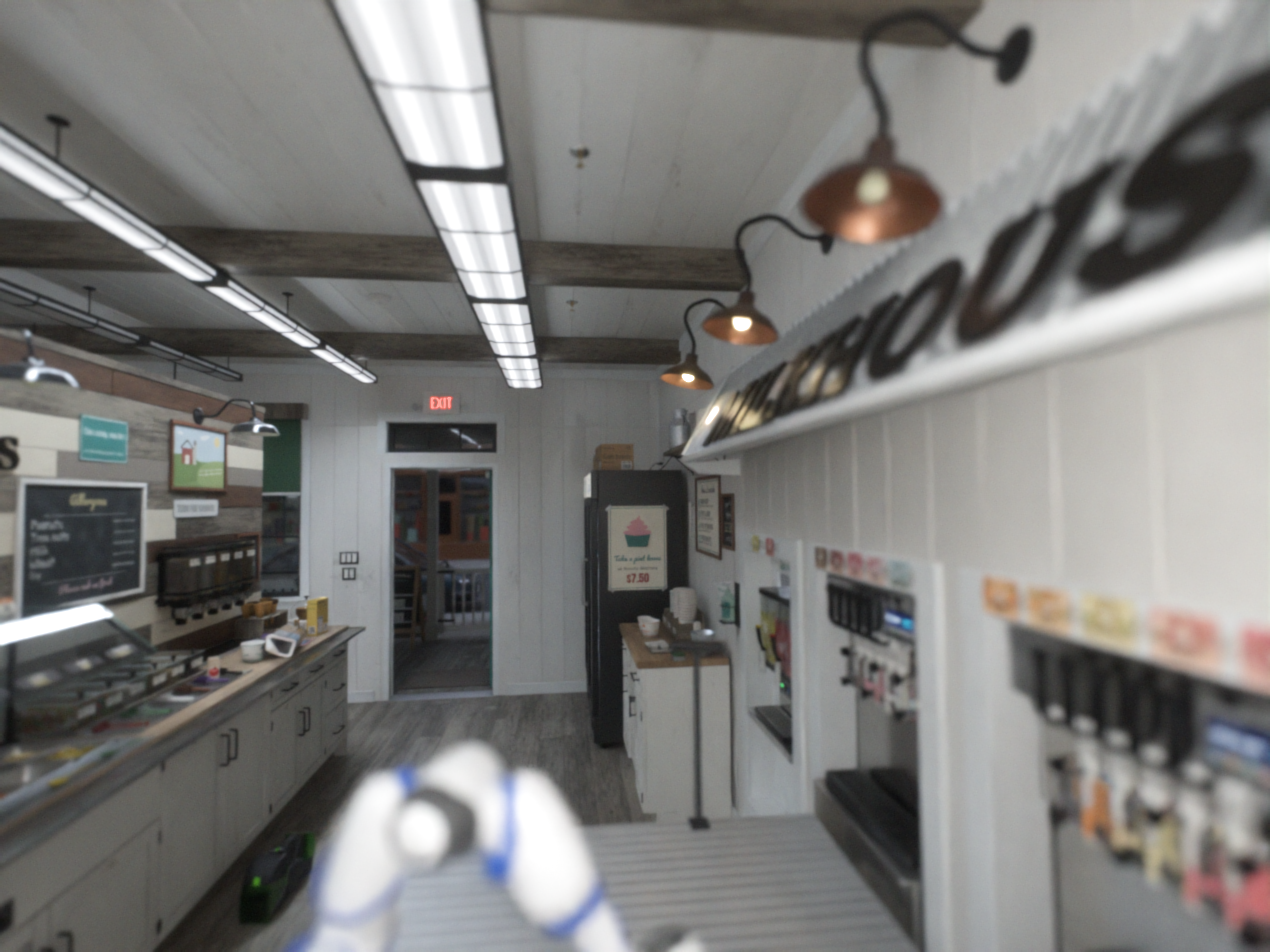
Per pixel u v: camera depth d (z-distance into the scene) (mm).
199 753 2616
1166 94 853
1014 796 1340
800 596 2418
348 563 5577
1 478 2346
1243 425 854
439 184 1968
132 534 3054
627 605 4485
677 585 4535
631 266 3029
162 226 2772
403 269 2894
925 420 1598
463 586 8104
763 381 2261
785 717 2839
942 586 1530
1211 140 711
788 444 2562
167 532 3338
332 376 5627
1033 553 1235
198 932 2584
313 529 5557
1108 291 712
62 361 2638
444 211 2153
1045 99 1199
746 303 2088
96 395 2827
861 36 1451
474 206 2117
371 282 3526
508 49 1718
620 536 4497
